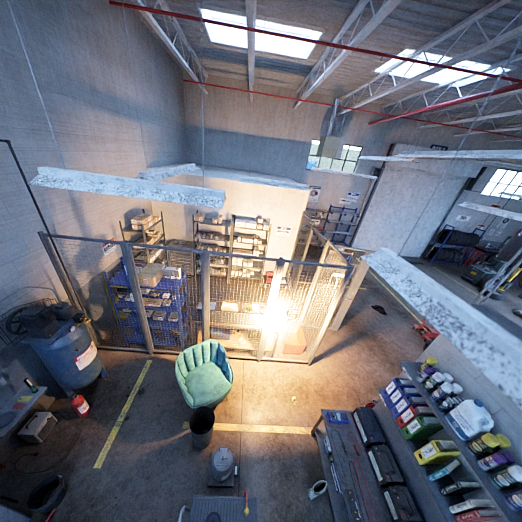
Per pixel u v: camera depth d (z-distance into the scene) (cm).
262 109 668.9
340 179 785.2
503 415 136.6
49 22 223.0
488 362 67.9
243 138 711.5
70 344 236.6
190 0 310.5
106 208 343.8
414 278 106.7
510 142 723.8
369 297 606.6
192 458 245.1
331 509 223.4
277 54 437.0
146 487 220.1
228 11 324.2
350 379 363.5
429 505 178.1
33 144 219.3
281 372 358.2
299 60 455.3
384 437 231.9
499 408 138.9
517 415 130.0
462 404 143.7
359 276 383.8
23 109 206.6
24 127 209.1
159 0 310.1
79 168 281.4
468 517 135.6
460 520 139.9
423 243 926.5
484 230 902.2
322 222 877.0
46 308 214.9
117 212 374.2
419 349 448.6
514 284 815.4
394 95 566.6
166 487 221.9
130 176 403.5
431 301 93.8
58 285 267.1
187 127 693.4
